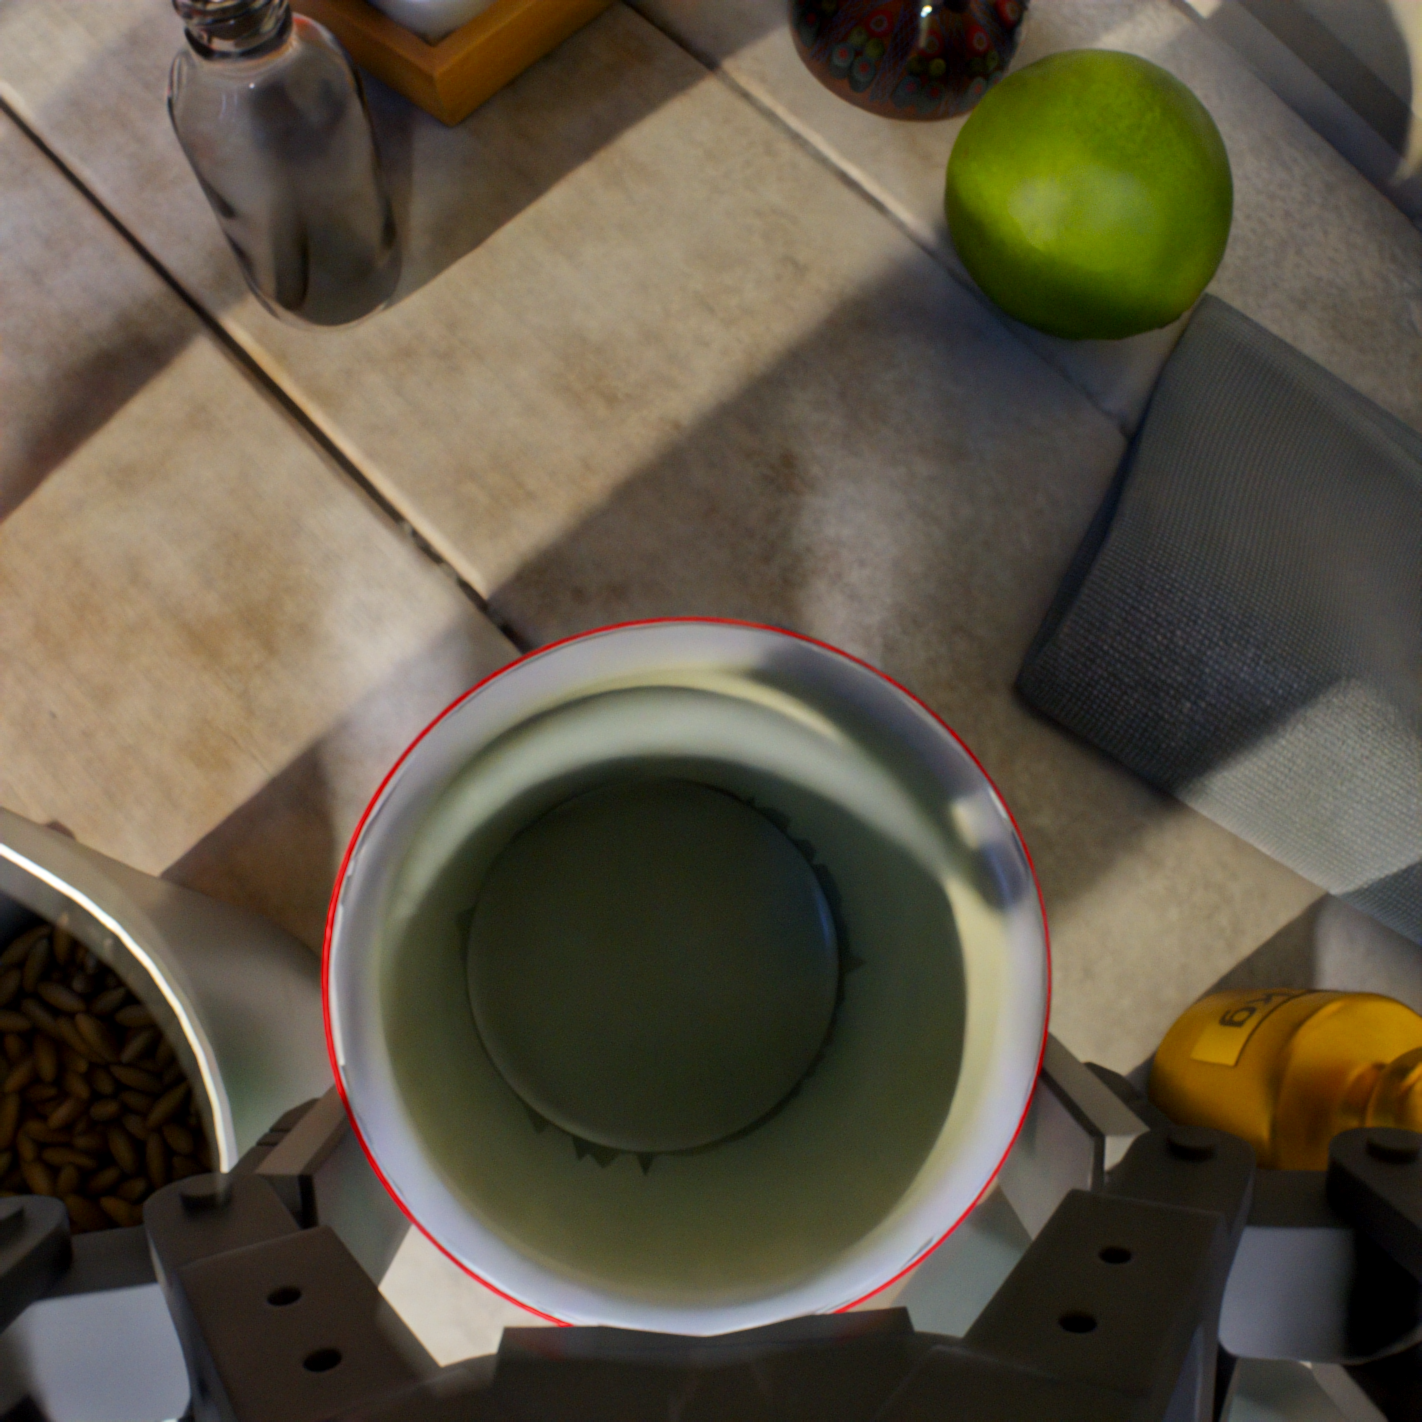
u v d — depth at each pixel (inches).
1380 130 12.28
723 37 11.27
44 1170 6.82
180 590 9.06
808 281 10.65
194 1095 7.04
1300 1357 3.36
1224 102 12.19
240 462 9.39
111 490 9.16
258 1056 5.43
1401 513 10.84
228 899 8.56
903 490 10.26
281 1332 2.42
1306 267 11.75
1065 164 8.46
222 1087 4.71
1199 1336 2.71
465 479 9.66
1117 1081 4.89
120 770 8.65
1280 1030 7.78
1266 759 9.31
